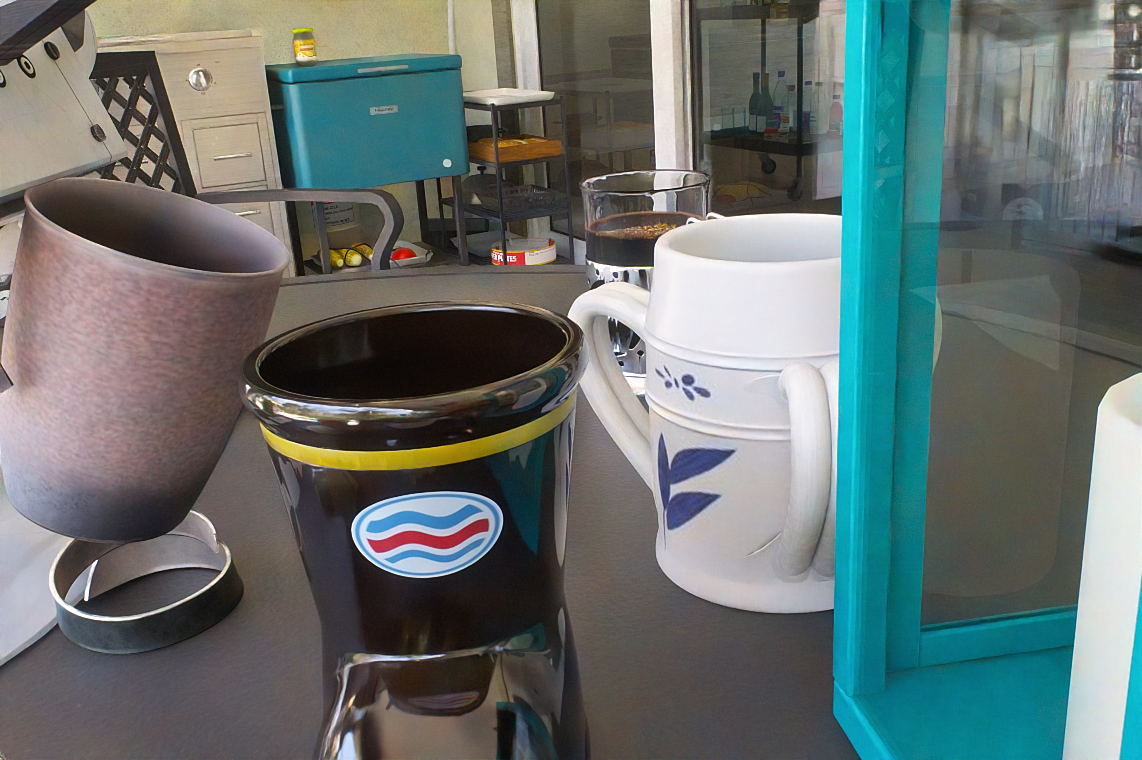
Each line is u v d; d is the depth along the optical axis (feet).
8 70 1.121
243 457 1.845
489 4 13.250
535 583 0.939
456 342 1.059
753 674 1.175
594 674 1.192
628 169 20.086
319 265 12.172
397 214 7.031
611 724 1.109
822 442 1.058
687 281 1.220
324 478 0.845
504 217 11.896
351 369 1.039
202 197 7.753
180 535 1.441
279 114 11.259
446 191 14.805
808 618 1.272
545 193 12.160
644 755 1.060
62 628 1.302
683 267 1.221
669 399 1.275
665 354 1.263
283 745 1.109
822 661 1.189
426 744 0.862
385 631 0.912
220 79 10.552
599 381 1.474
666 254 1.253
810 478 1.068
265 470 1.786
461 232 12.015
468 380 1.068
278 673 1.231
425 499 0.840
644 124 22.734
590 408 1.965
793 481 1.084
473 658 0.921
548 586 0.962
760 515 1.245
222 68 10.535
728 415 1.218
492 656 0.926
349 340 1.035
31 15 1.031
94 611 1.387
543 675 0.946
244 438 1.928
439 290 2.851
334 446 0.824
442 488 0.838
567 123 13.501
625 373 2.018
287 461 0.866
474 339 1.054
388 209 6.991
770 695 1.138
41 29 1.078
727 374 1.203
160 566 1.473
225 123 10.672
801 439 1.061
